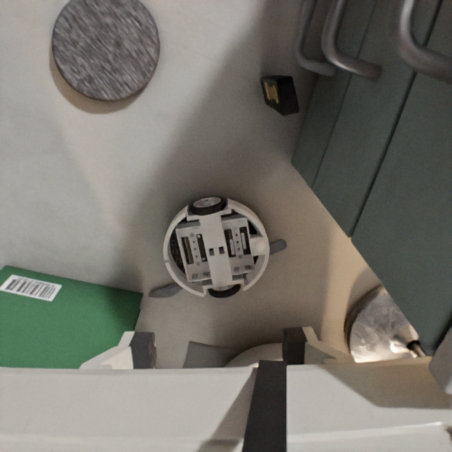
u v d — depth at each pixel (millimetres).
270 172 353
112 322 346
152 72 308
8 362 273
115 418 116
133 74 308
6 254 382
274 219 371
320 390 126
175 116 333
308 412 116
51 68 315
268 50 313
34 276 380
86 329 329
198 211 335
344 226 190
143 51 301
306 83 323
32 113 329
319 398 123
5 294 343
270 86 271
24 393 127
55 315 335
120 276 393
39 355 288
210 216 345
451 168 117
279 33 307
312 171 262
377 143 174
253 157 348
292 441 108
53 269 389
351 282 400
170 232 345
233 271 372
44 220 368
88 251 382
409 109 151
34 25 301
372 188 169
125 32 295
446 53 131
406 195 140
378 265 149
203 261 376
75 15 289
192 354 433
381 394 122
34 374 138
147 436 109
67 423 113
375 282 400
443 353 102
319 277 397
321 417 114
